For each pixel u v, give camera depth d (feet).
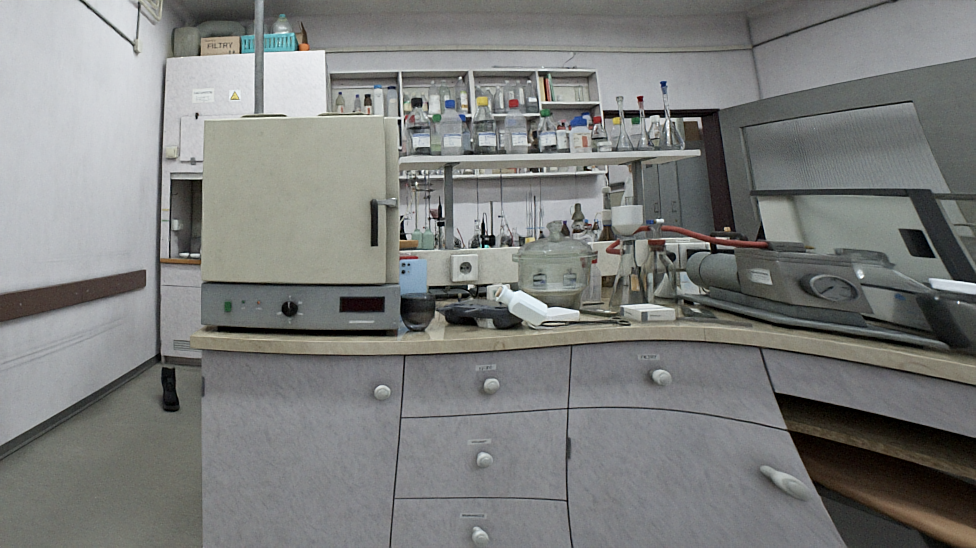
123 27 10.887
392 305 3.597
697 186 13.559
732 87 12.366
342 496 3.327
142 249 11.756
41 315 7.511
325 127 3.870
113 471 6.072
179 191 13.723
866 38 10.439
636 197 4.659
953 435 3.178
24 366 6.898
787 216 3.815
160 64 13.165
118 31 10.554
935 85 8.867
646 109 12.792
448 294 5.285
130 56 11.276
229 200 3.926
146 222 12.058
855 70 10.541
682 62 12.738
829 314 3.057
